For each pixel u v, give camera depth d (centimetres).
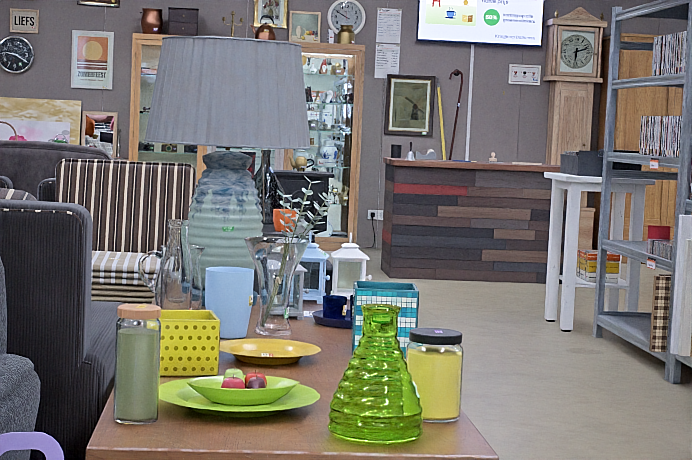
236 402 203.0
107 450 177.1
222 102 300.0
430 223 934.8
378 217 1156.9
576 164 715.7
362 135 1150.8
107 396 269.5
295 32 1133.0
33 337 261.0
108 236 498.1
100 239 497.6
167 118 304.4
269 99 303.5
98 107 1128.6
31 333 260.9
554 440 463.0
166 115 305.1
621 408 522.9
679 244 559.5
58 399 262.5
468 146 1158.3
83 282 262.9
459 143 1159.0
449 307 796.8
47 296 260.6
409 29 1146.8
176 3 1127.2
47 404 262.3
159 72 310.7
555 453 444.2
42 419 262.4
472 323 735.0
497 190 937.2
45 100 1119.4
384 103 1150.2
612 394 550.5
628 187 715.9
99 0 1120.0
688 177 574.7
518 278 944.4
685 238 558.5
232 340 254.7
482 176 935.9
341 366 244.2
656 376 596.9
